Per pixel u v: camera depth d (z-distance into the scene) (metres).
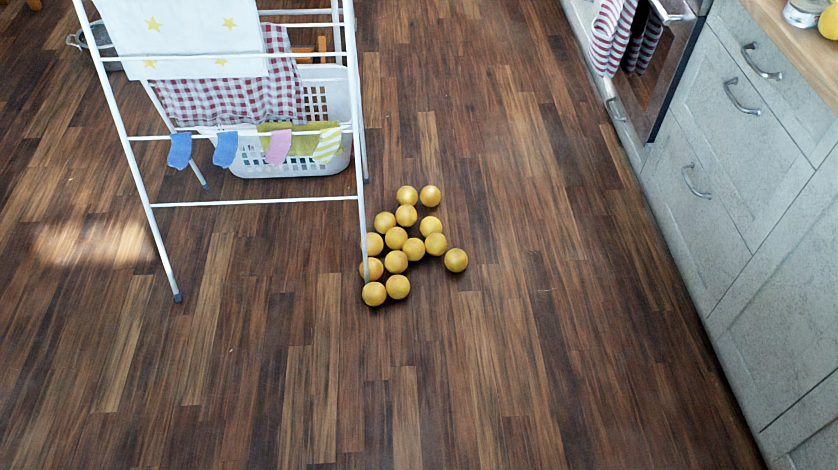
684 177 1.675
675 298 1.873
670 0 1.753
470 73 2.676
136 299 1.852
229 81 1.608
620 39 2.031
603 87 2.380
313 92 2.571
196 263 1.947
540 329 1.793
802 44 1.214
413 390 1.658
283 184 2.195
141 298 1.855
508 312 1.832
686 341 1.771
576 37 2.862
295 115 1.700
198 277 1.910
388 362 1.715
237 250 1.985
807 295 1.280
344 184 2.198
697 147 1.684
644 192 2.175
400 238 1.936
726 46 1.525
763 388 1.446
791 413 1.337
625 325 1.805
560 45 2.834
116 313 1.818
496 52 2.790
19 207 2.106
